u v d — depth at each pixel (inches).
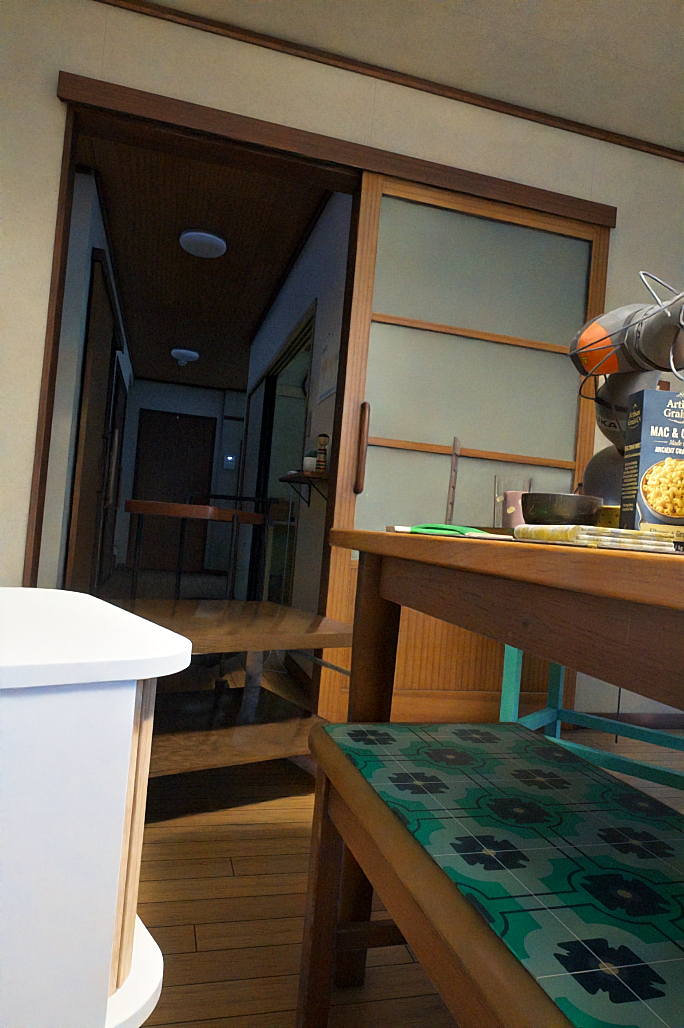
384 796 25.87
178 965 40.99
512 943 17.05
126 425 321.28
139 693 22.60
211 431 331.82
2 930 19.13
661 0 78.40
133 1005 22.02
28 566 82.14
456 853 21.68
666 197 107.35
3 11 81.58
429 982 41.39
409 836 22.96
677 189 107.91
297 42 90.23
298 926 46.03
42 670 19.43
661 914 19.04
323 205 132.77
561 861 21.74
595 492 70.43
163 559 325.80
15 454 82.02
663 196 107.20
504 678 70.73
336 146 90.25
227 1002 38.20
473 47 88.41
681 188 108.12
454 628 96.09
